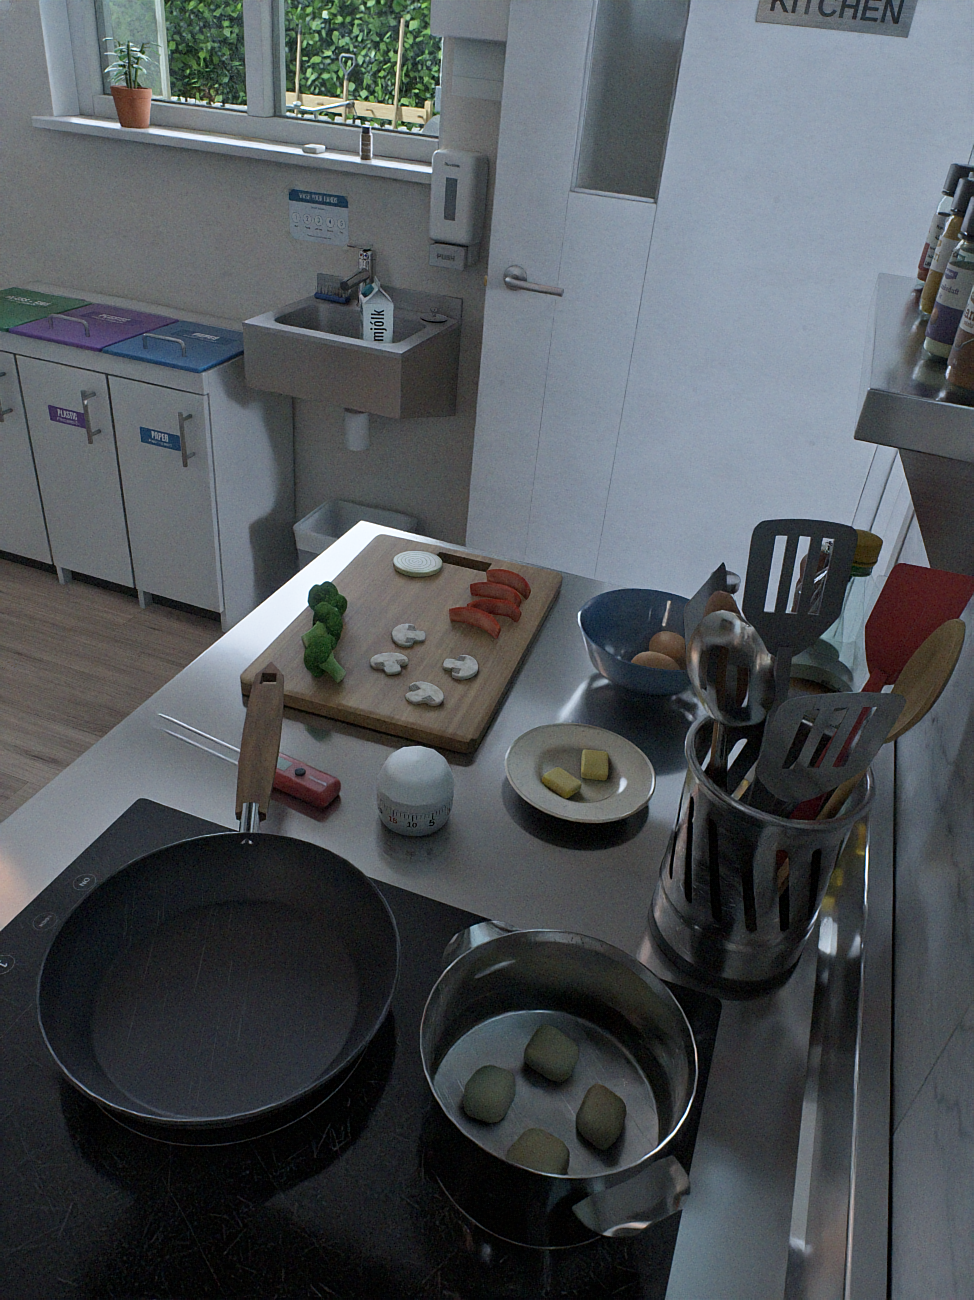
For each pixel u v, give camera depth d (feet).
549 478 7.313
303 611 3.595
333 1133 1.971
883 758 2.700
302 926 2.392
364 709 3.119
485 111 6.893
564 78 5.907
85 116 8.249
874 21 5.272
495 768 3.021
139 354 7.371
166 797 2.779
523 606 3.768
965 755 1.993
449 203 7.002
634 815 2.894
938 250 2.479
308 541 8.234
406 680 3.277
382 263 7.733
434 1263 1.779
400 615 3.629
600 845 2.774
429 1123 1.847
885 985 2.029
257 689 2.799
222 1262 1.747
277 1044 2.112
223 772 2.891
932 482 2.282
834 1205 1.720
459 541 8.801
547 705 3.328
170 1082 2.015
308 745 3.033
